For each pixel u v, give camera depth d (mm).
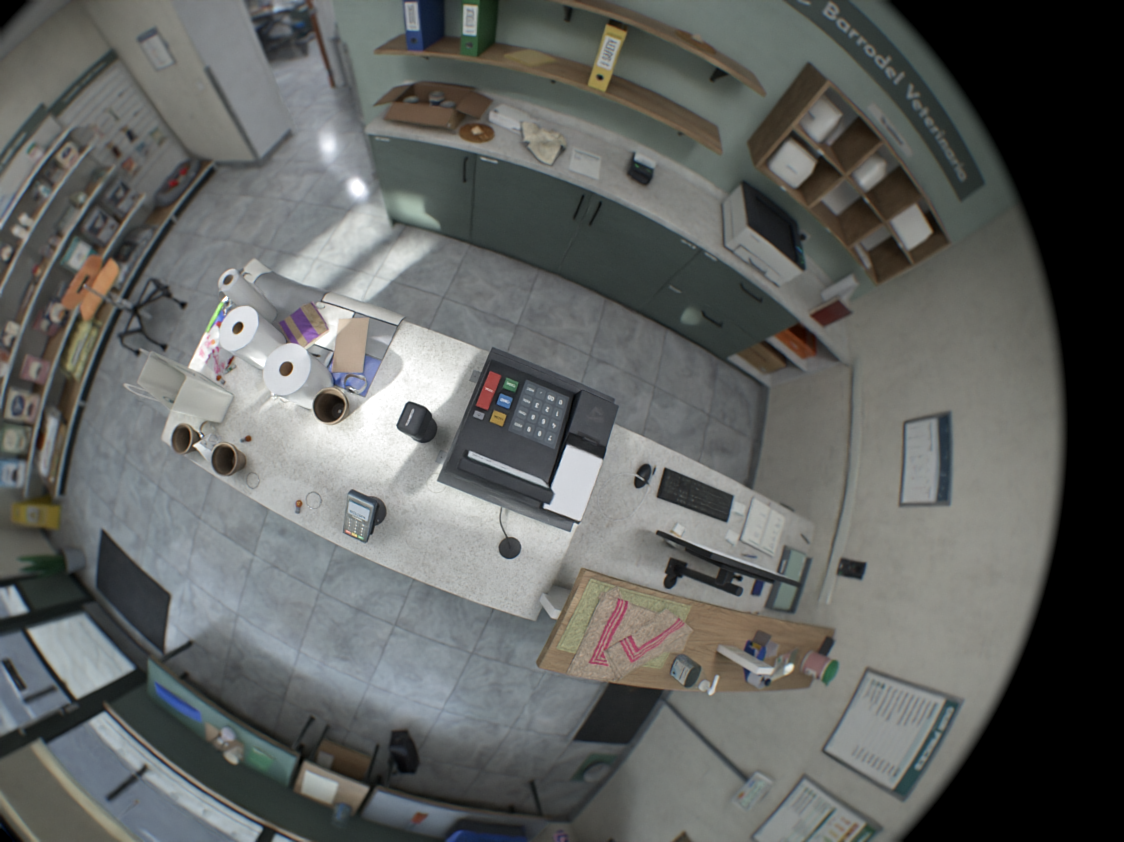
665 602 825
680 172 1273
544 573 1016
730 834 459
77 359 1795
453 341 1118
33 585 1192
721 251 1231
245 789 1084
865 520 869
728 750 936
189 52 906
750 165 978
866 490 915
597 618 818
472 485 948
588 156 1289
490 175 1454
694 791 900
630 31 657
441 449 1069
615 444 1257
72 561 1623
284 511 1035
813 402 1482
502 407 927
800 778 415
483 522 1039
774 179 813
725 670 784
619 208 1329
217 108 1556
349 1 754
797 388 1664
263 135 2103
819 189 697
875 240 716
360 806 1359
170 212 2132
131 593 1785
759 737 820
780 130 605
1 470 1100
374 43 1049
